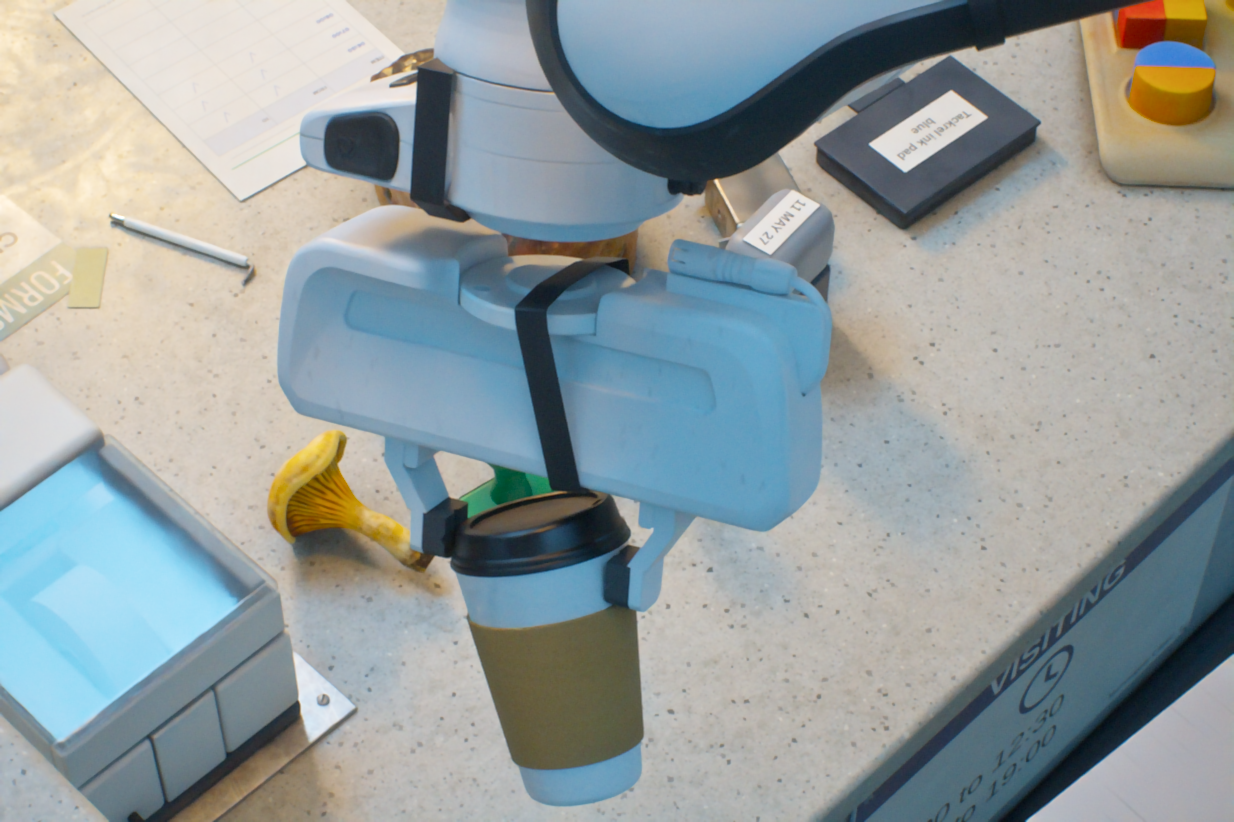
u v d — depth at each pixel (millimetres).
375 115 922
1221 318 1534
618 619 982
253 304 1536
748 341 906
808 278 1472
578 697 979
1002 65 1665
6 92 1645
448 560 1423
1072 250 1567
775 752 1350
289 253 1561
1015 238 1572
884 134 1602
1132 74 1638
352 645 1389
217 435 1475
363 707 1365
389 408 977
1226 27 1674
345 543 1430
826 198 1591
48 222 1576
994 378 1505
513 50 882
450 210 940
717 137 771
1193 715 1318
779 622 1400
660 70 761
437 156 906
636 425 934
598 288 952
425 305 960
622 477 943
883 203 1575
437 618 1400
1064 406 1492
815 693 1372
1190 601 1677
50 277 1548
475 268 963
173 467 1461
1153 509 1450
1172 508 1473
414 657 1384
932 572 1420
